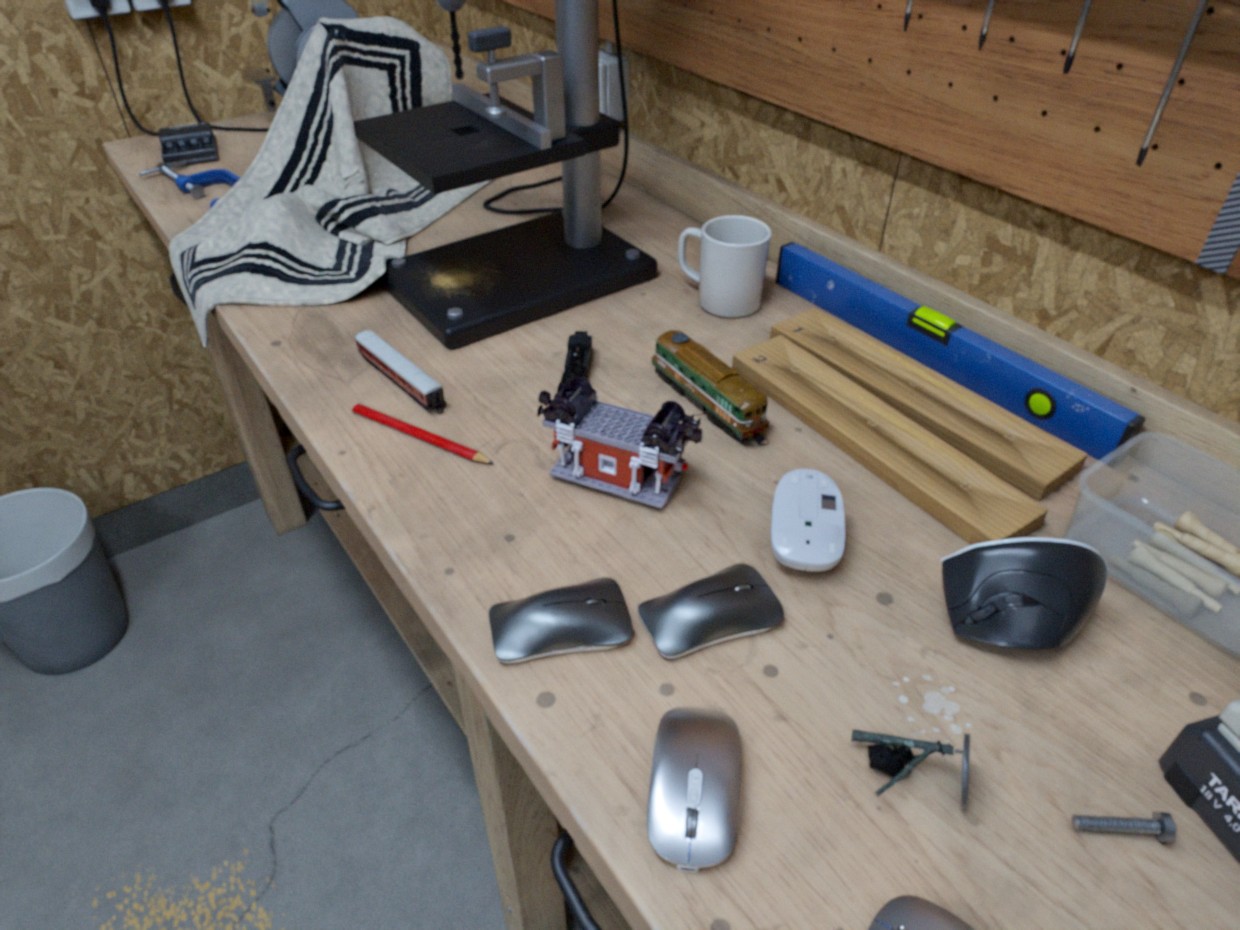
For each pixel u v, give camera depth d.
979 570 0.631
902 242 0.961
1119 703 0.607
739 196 1.126
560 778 0.563
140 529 1.946
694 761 0.547
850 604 0.676
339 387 0.904
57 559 1.540
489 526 0.744
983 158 0.812
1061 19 0.708
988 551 0.631
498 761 0.909
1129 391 0.792
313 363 0.939
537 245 1.098
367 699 1.653
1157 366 0.780
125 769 1.540
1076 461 0.779
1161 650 0.642
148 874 1.397
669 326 0.999
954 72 0.803
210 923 1.339
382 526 0.744
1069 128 0.736
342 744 1.579
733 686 0.618
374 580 1.610
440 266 1.054
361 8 1.640
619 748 0.580
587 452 0.758
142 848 1.430
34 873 1.399
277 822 1.465
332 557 1.941
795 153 1.042
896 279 0.965
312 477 1.835
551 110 0.882
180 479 1.939
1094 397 0.802
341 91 1.165
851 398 0.853
